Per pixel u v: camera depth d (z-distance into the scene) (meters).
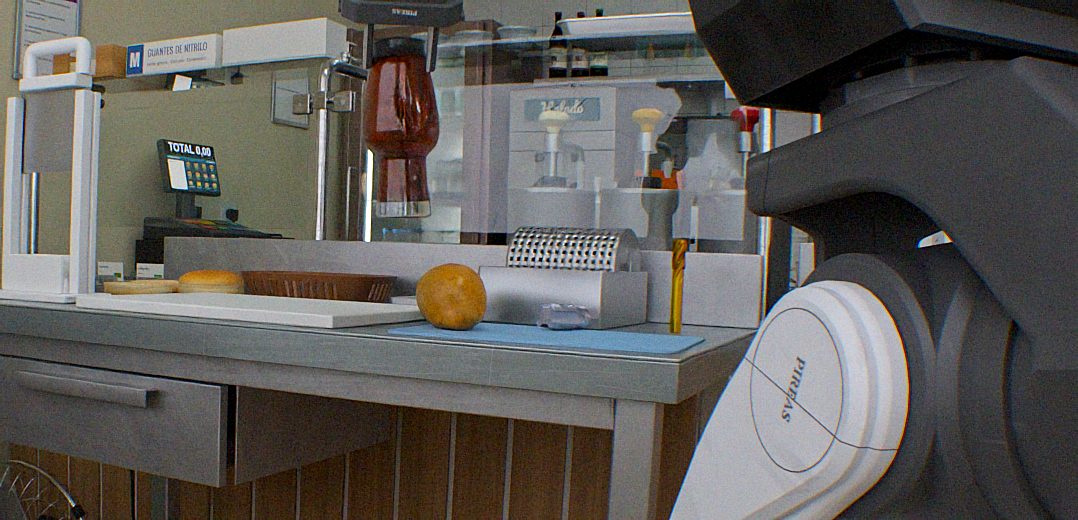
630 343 0.961
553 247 1.276
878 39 0.331
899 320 0.337
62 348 1.298
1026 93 0.274
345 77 4.015
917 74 0.349
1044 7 0.312
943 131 0.315
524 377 0.920
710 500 0.430
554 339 0.983
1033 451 0.284
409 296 1.461
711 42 0.424
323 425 1.342
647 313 1.343
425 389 1.013
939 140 0.317
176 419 1.195
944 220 0.315
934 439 0.320
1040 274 0.270
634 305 1.273
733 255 1.276
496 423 1.567
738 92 0.427
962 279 0.323
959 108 0.306
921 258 0.361
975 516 0.318
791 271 3.581
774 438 0.381
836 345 0.342
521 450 1.545
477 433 1.585
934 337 0.323
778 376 0.380
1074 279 0.256
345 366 1.024
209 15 3.325
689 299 1.311
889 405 0.328
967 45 0.340
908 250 0.382
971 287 0.320
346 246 1.601
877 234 0.446
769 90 0.406
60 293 1.374
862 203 0.445
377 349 1.003
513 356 0.925
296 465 1.291
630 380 0.865
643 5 3.975
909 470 0.328
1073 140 0.256
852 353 0.335
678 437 1.410
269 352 1.075
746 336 1.170
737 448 0.409
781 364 0.378
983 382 0.301
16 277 1.416
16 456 2.191
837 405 0.340
